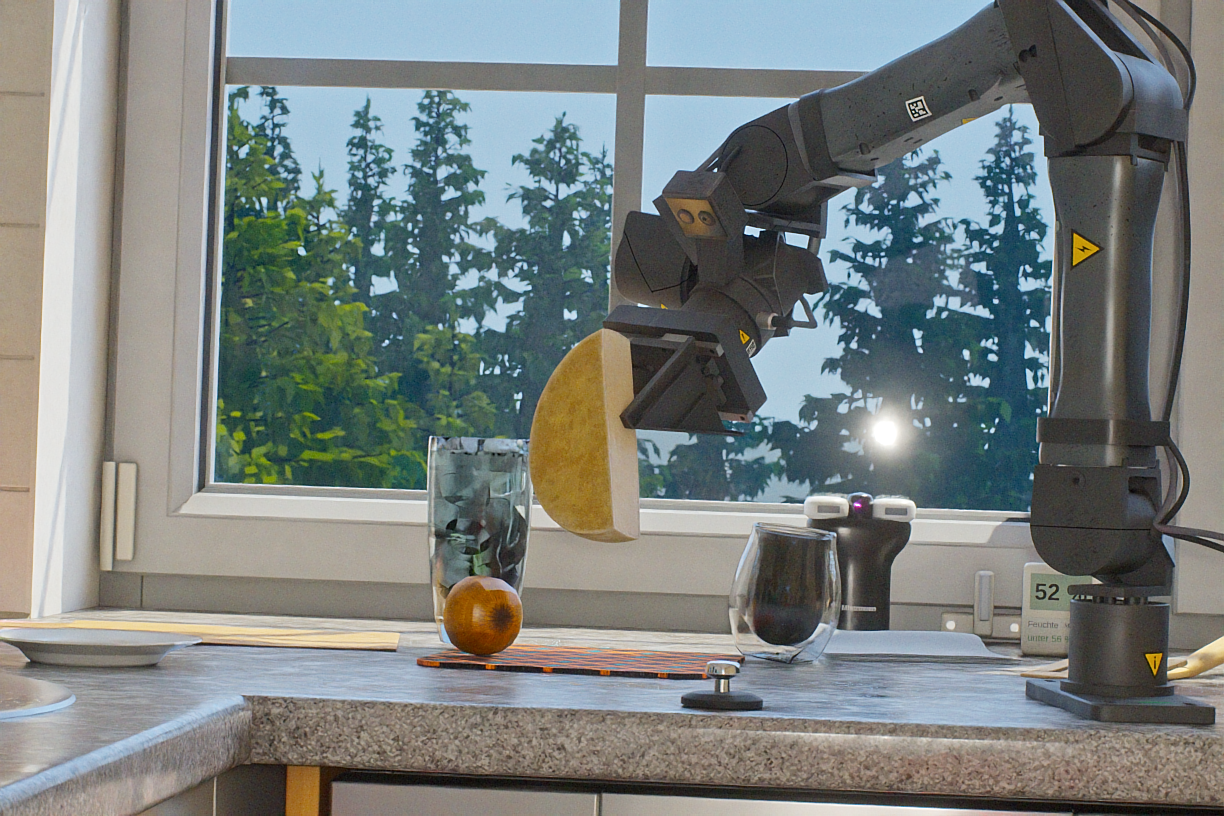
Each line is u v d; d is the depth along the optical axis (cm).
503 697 182.0
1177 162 191.3
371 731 176.7
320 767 178.9
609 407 191.4
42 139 239.8
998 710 184.8
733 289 201.3
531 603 256.7
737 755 174.8
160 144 258.1
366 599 257.9
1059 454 188.2
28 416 239.5
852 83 198.8
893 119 196.6
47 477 242.6
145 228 258.1
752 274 202.5
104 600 259.8
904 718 177.0
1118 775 172.9
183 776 159.9
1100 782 173.0
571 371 194.0
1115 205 187.0
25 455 239.4
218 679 187.7
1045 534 189.0
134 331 258.0
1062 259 189.9
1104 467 186.7
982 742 173.6
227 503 258.0
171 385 257.7
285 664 201.7
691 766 175.0
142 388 257.8
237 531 256.9
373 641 224.8
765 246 203.6
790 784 174.7
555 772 175.8
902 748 174.0
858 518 244.4
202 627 231.1
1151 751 172.8
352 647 217.3
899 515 243.4
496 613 208.3
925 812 175.8
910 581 252.0
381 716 176.6
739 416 198.8
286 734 177.1
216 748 167.8
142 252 258.1
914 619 253.9
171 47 258.2
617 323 200.9
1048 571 236.3
